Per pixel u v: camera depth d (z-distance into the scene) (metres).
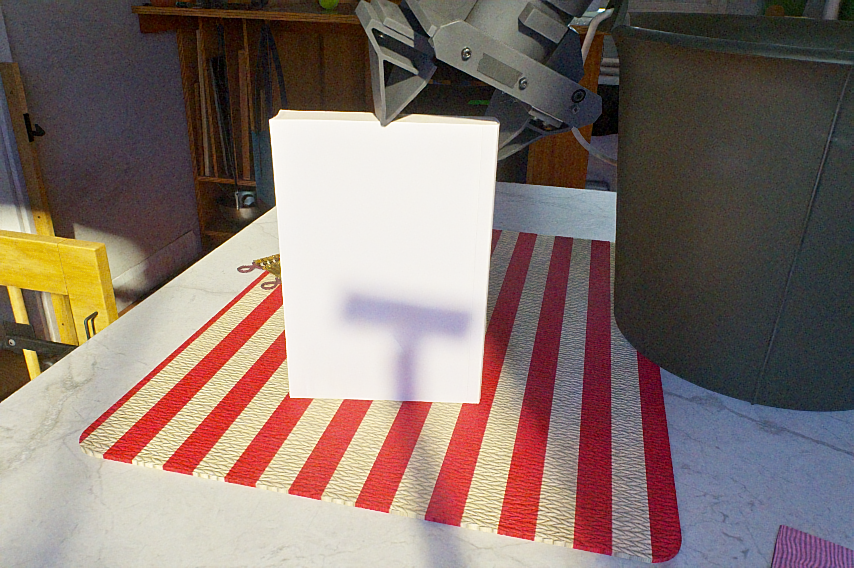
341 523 0.372
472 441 0.434
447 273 0.431
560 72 0.394
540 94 0.362
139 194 2.311
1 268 0.751
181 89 2.479
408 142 0.397
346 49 3.018
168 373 0.496
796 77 0.367
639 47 0.439
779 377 0.460
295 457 0.416
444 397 0.470
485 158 0.400
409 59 0.373
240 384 0.485
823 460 0.431
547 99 0.365
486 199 0.410
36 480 0.396
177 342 0.542
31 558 0.345
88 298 0.737
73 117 1.969
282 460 0.413
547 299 0.622
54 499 0.383
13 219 1.817
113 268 2.223
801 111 0.377
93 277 0.723
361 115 0.406
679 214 0.453
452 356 0.456
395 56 0.364
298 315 0.445
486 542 0.362
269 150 2.327
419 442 0.432
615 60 3.258
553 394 0.484
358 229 0.420
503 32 0.352
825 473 0.419
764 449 0.439
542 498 0.389
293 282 0.435
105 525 0.366
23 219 1.828
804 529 0.377
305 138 0.396
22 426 0.441
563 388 0.491
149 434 0.432
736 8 3.331
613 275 0.674
